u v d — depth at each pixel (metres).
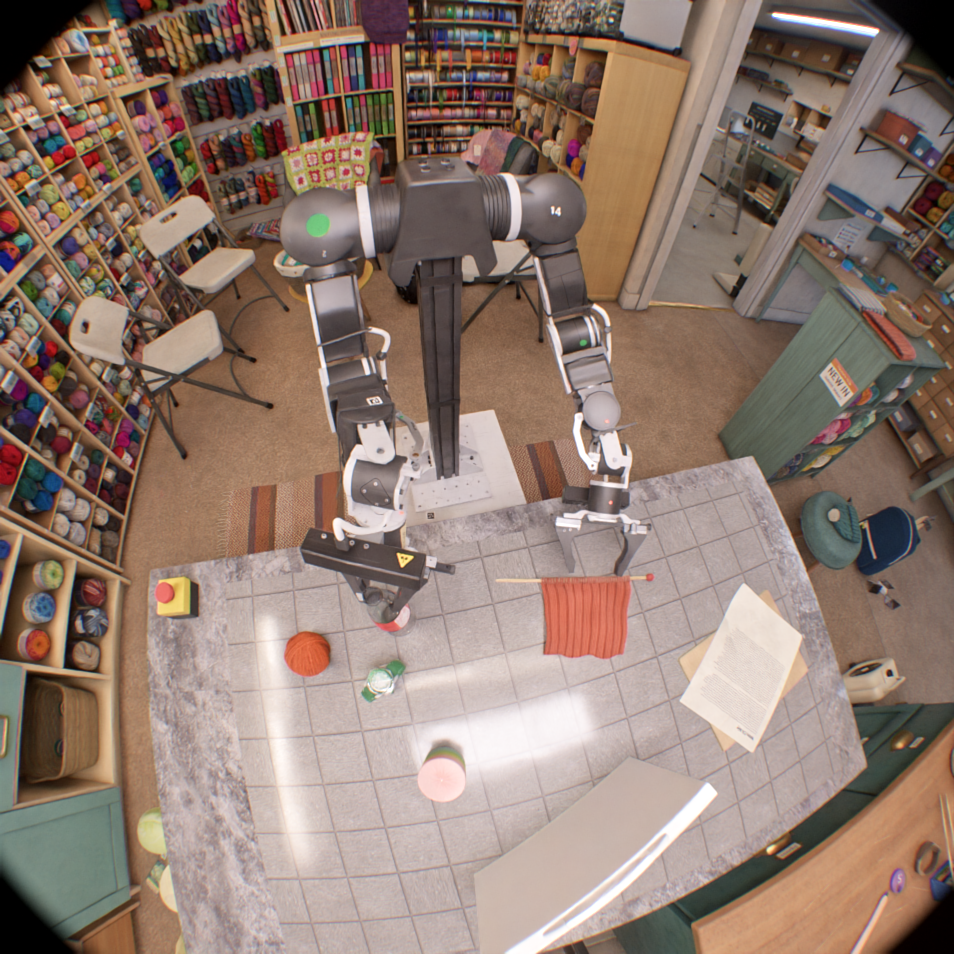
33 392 0.851
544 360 1.948
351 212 0.388
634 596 0.681
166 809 0.421
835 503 1.310
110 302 1.099
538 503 0.765
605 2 0.860
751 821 0.461
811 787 0.479
